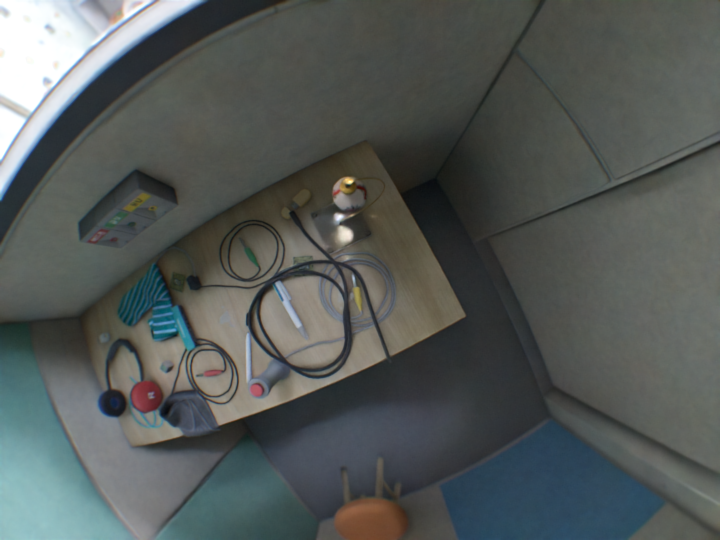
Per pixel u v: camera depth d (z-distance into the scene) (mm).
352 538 560
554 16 225
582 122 304
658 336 335
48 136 114
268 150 360
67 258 258
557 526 387
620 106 226
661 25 104
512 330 937
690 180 198
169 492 393
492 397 905
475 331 939
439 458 873
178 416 387
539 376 911
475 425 890
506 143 513
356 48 244
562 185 419
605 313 489
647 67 156
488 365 922
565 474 555
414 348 934
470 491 717
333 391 915
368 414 903
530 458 723
